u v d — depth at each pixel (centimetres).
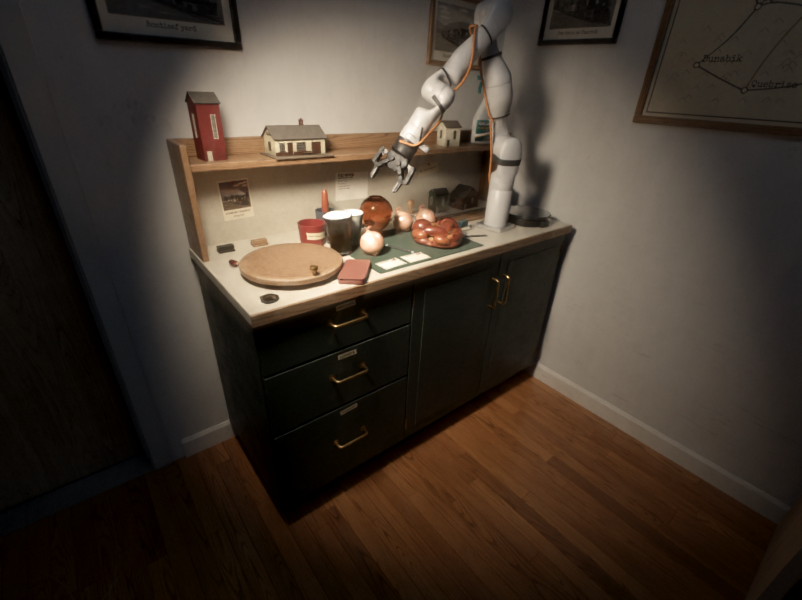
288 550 132.6
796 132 117.4
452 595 123.0
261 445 131.8
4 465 134.0
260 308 98.8
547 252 173.8
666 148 144.7
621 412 185.7
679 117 138.8
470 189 186.1
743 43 121.7
